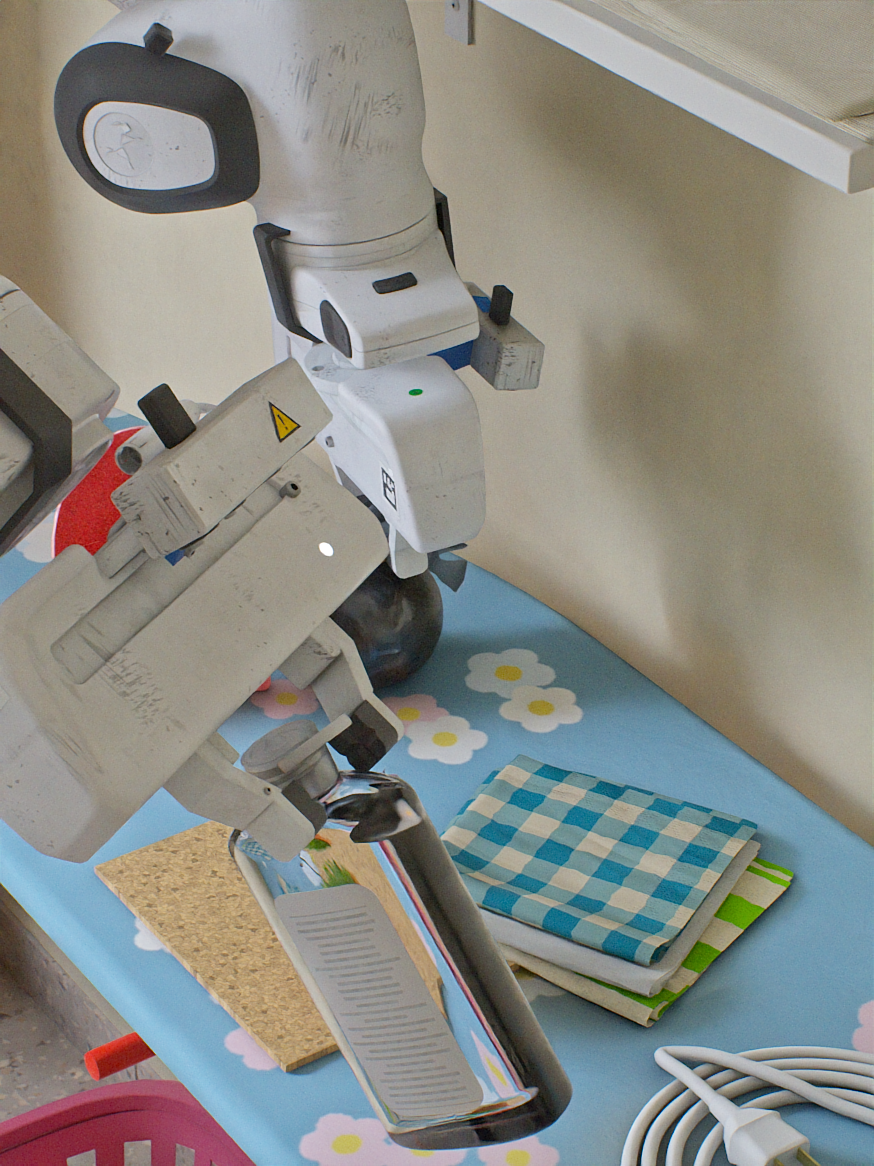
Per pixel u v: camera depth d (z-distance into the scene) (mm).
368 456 1478
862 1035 1332
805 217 1419
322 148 1395
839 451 1452
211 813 947
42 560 1675
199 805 944
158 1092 2271
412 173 1428
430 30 1646
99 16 1982
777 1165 1239
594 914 1378
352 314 1404
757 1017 1342
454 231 1688
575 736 1530
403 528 1456
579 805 1457
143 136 1411
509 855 1422
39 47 2074
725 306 1494
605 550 1656
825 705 1525
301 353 1547
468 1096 1008
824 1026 1337
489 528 1756
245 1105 1293
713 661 1599
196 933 1386
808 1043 1328
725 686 1597
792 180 1419
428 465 1426
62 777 890
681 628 1616
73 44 2028
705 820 1450
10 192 2191
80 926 1397
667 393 1560
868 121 1091
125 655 930
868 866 1437
